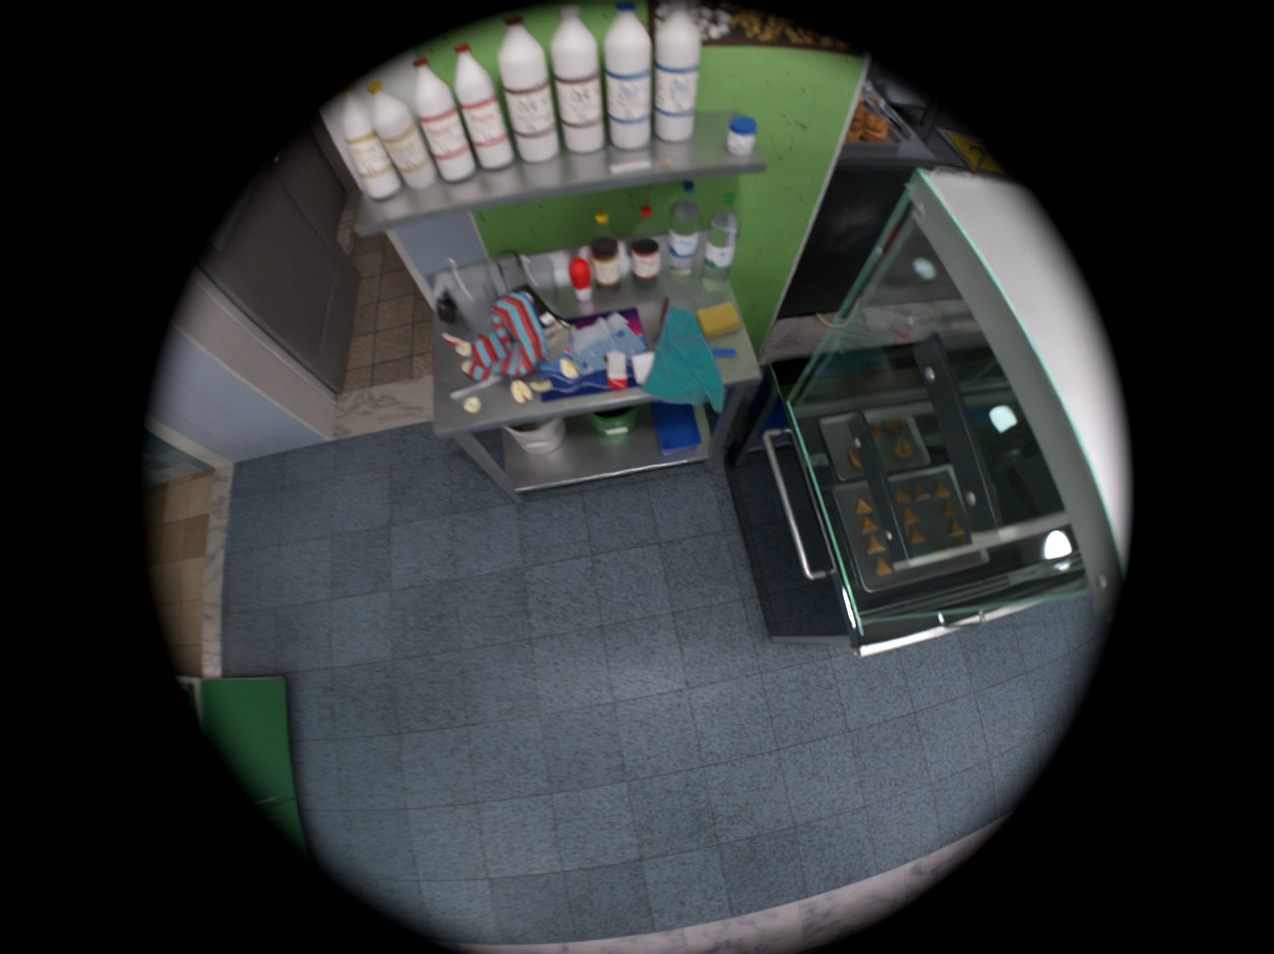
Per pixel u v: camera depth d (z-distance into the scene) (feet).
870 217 5.751
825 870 5.223
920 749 5.703
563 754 5.830
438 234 4.242
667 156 3.286
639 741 5.874
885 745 5.749
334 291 7.717
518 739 5.899
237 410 6.043
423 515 6.998
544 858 5.374
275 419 6.510
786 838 5.398
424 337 8.171
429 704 6.056
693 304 4.714
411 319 8.330
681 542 6.779
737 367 4.439
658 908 5.132
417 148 2.945
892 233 6.082
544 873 5.305
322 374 7.194
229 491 7.211
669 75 2.832
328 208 8.932
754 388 7.653
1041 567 3.213
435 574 6.681
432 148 3.006
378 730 5.929
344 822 5.472
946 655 6.121
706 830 5.470
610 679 6.151
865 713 5.906
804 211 4.751
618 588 6.567
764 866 5.284
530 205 4.159
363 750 5.831
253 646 6.310
